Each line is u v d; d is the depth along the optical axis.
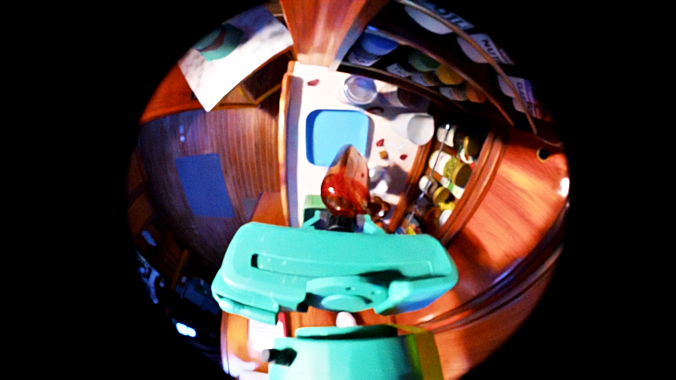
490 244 0.230
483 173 0.240
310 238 0.123
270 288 0.074
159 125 0.579
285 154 0.382
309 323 0.526
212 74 0.269
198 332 0.946
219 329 1.717
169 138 0.736
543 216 0.107
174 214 1.224
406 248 0.125
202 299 1.790
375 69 0.156
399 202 0.582
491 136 0.204
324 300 0.084
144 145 0.550
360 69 0.184
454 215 0.323
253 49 0.269
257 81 0.810
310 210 0.547
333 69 0.170
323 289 0.078
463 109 0.209
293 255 0.103
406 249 0.123
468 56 0.053
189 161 0.978
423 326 0.333
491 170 0.219
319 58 0.225
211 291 1.913
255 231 0.117
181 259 1.420
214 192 1.262
